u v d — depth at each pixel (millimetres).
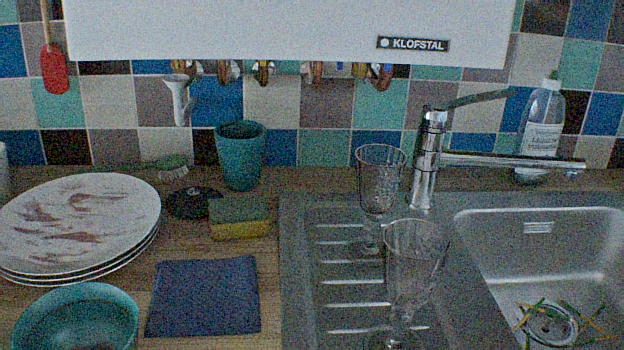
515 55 844
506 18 436
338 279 637
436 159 755
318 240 718
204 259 644
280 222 742
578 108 908
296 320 561
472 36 443
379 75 734
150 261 644
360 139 903
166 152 882
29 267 557
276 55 438
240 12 415
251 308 563
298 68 826
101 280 601
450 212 794
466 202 826
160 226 720
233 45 429
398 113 883
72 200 721
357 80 846
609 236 842
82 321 499
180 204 756
